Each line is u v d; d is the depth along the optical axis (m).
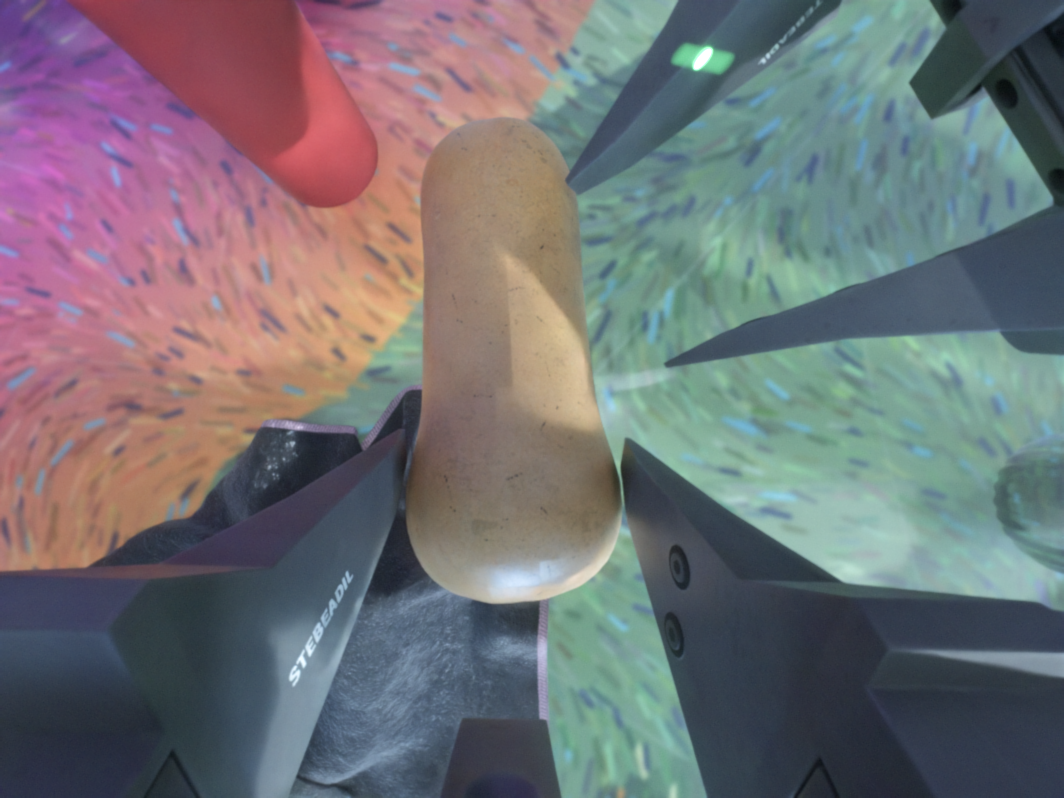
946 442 0.222
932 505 0.221
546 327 0.116
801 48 0.237
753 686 0.069
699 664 0.085
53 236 0.246
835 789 0.054
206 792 0.060
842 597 0.053
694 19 0.098
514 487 0.103
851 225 0.230
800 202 0.232
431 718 0.218
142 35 0.132
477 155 0.120
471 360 0.114
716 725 0.080
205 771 0.059
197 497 0.234
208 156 0.245
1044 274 0.076
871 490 0.222
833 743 0.053
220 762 0.063
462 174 0.120
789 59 0.237
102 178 0.247
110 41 0.252
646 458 0.113
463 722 0.054
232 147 0.245
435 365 0.121
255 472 0.207
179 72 0.146
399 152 0.242
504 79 0.242
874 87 0.234
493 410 0.109
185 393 0.238
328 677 0.091
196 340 0.239
